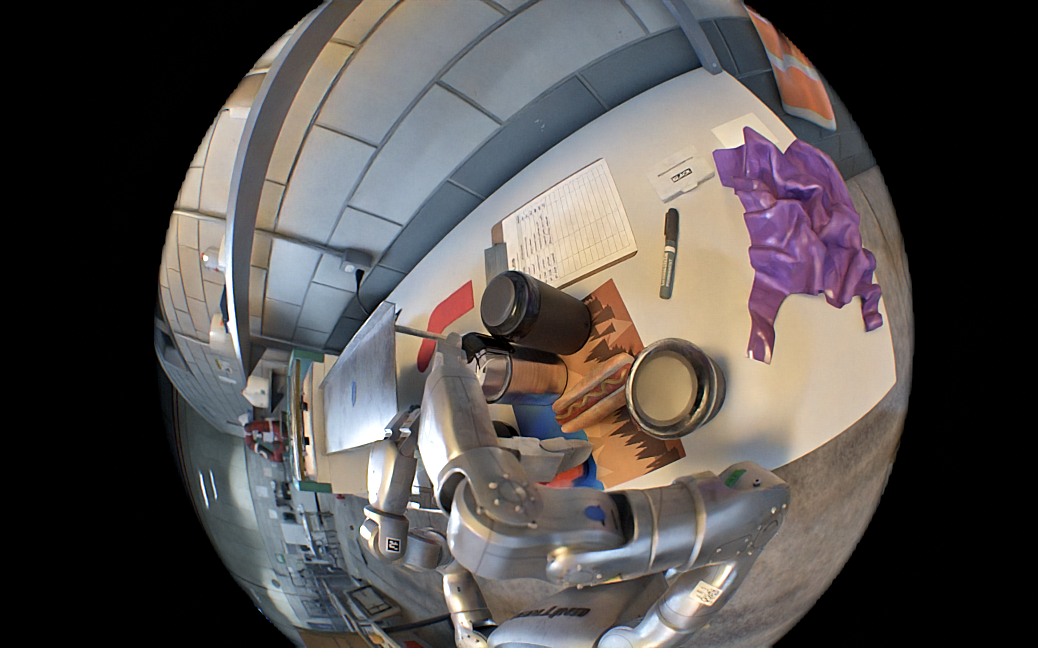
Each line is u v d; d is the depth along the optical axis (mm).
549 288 442
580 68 458
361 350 594
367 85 377
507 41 375
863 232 568
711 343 379
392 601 2663
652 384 266
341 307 1090
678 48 370
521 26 343
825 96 169
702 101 402
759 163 299
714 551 124
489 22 323
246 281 574
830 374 242
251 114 129
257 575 2579
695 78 409
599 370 437
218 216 402
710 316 385
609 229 512
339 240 765
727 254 375
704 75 393
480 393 216
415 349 871
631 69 451
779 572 615
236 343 577
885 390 142
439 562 324
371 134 498
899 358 341
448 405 194
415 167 630
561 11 311
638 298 464
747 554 130
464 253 784
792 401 282
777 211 265
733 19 200
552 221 600
